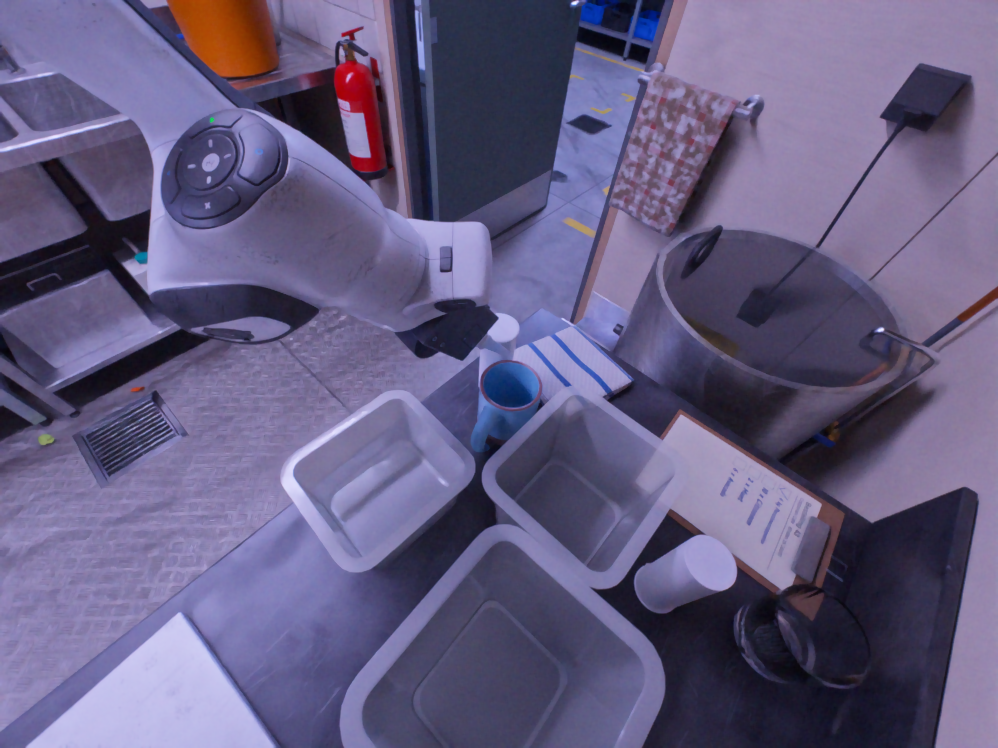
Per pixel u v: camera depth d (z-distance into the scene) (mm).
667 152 942
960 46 635
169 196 212
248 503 1454
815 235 898
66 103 1440
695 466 592
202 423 1630
